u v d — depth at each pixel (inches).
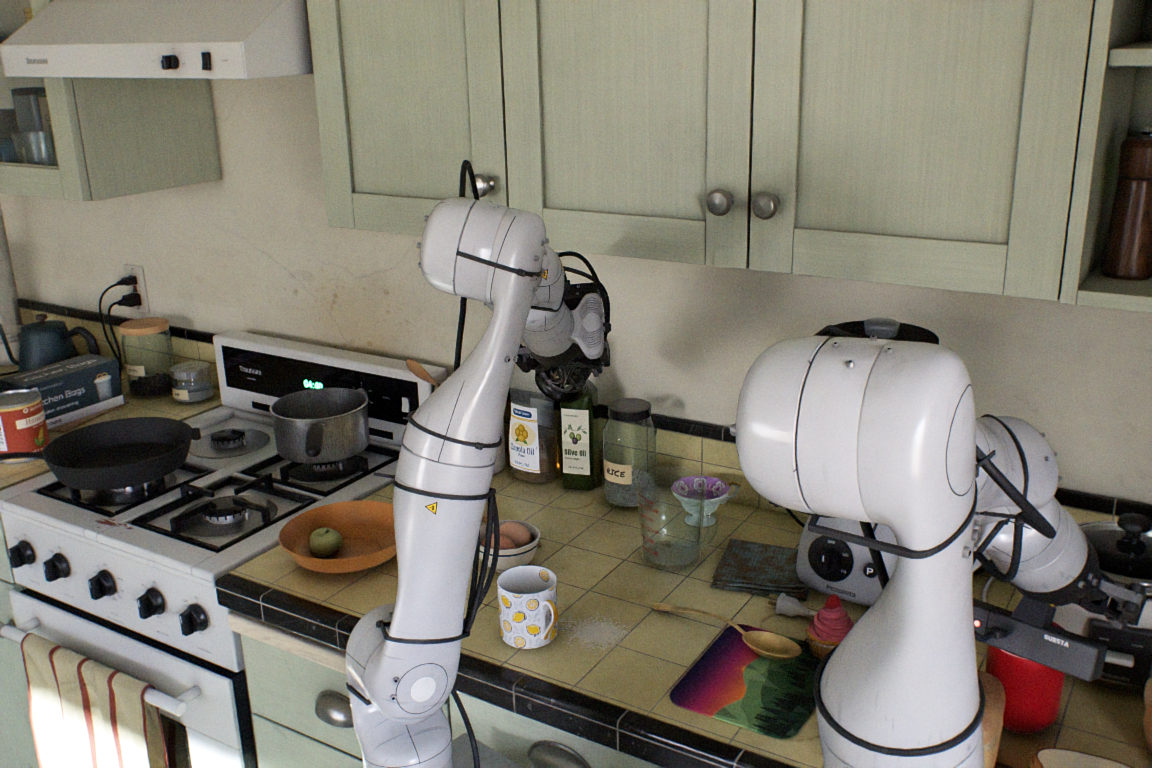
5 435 82.82
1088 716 50.68
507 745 57.54
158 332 96.51
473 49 59.46
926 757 22.92
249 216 91.97
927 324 64.09
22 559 77.47
